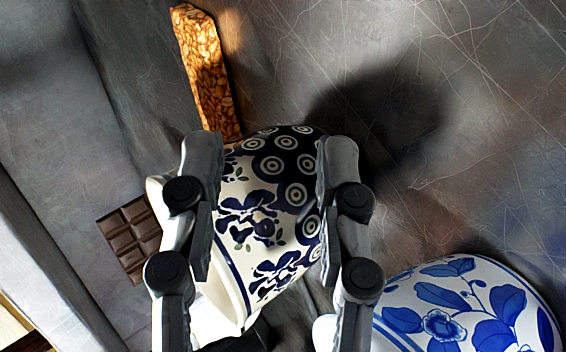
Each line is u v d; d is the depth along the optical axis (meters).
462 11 0.165
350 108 0.247
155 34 0.435
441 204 0.225
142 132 0.689
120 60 0.587
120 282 1.091
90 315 0.729
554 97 0.153
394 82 0.210
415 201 0.240
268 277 0.238
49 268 0.549
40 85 0.710
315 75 0.258
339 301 0.146
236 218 0.229
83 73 0.740
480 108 0.179
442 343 0.174
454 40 0.174
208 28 0.319
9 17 0.631
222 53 0.339
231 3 0.294
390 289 0.201
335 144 0.165
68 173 0.831
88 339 0.624
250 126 0.363
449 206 0.221
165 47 0.431
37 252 0.525
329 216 0.151
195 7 0.338
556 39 0.144
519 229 0.193
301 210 0.242
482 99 0.176
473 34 0.166
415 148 0.221
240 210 0.231
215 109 0.362
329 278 0.150
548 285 0.195
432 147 0.211
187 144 0.165
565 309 0.194
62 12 0.668
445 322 0.180
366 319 0.135
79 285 0.894
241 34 0.303
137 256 0.449
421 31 0.184
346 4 0.211
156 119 0.586
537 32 0.147
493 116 0.176
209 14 0.326
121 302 1.136
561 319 0.199
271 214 0.235
